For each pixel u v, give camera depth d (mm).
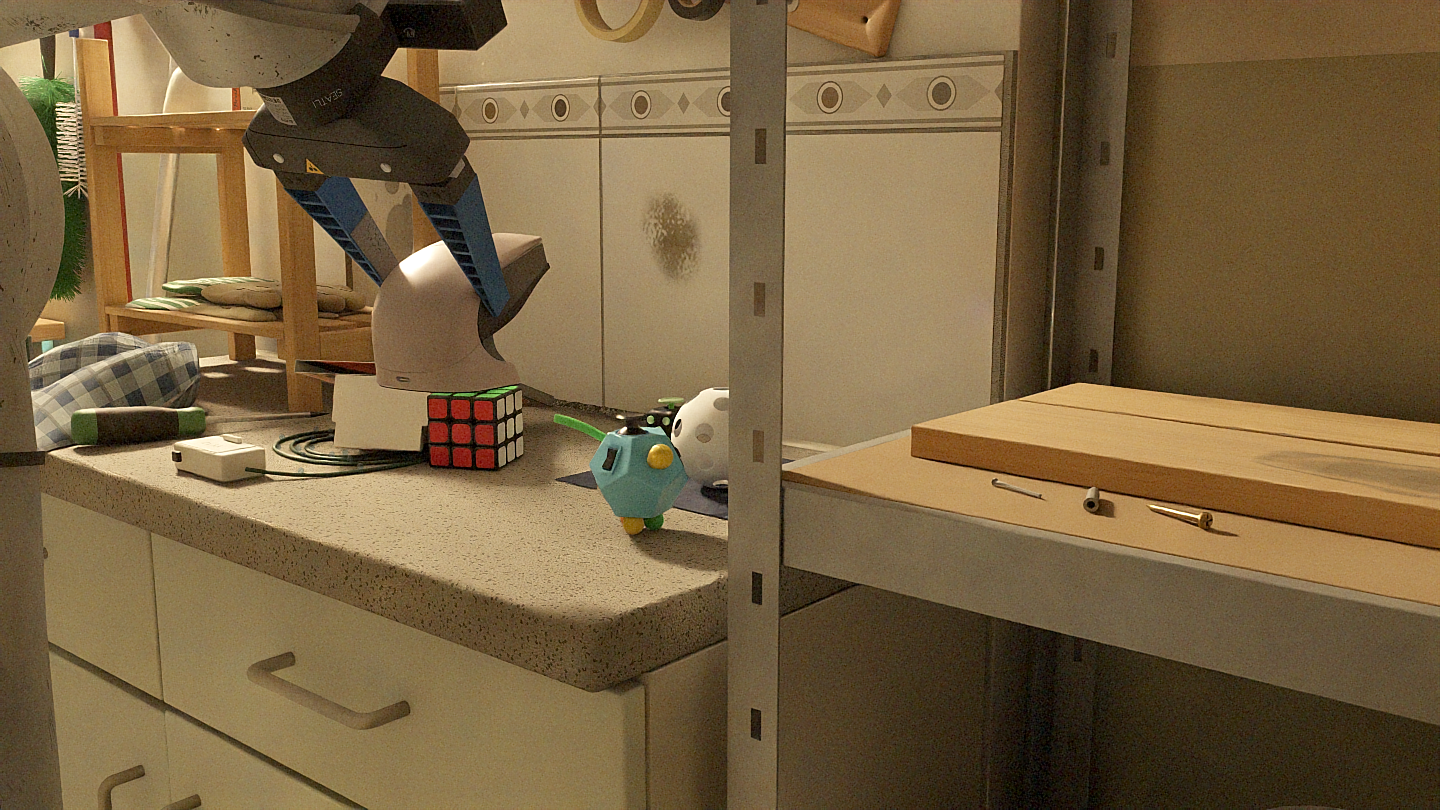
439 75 1339
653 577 741
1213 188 914
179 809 1005
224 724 977
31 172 338
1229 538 570
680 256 1148
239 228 1539
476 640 725
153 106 1844
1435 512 553
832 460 720
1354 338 868
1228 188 908
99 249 1415
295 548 834
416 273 724
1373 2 834
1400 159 836
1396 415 858
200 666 989
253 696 943
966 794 1001
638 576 743
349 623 848
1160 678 989
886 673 888
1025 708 1063
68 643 1141
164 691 1033
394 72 1386
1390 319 853
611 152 1185
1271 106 882
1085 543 564
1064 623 571
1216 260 920
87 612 1107
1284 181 883
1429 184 828
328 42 575
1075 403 794
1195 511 615
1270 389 908
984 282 960
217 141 1484
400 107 626
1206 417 750
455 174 643
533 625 692
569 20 1210
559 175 1233
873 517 629
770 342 652
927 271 990
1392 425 728
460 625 733
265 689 930
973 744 1000
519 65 1261
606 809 710
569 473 992
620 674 682
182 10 547
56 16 449
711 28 1103
